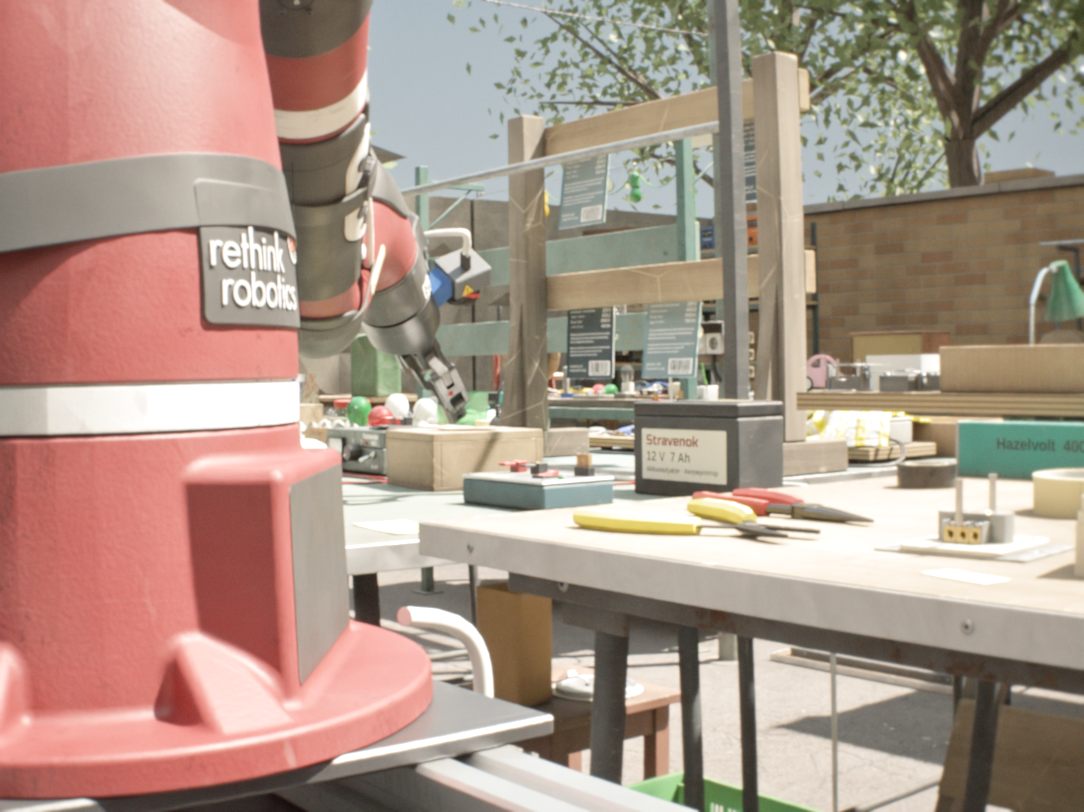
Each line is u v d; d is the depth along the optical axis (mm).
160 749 295
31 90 323
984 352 1290
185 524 333
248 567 334
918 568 627
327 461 402
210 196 341
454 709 374
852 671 3733
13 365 316
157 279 329
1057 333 5715
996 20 10402
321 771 322
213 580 333
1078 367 1199
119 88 330
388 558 1013
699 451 1304
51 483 317
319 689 355
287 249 378
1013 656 517
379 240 1146
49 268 318
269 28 776
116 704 319
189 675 321
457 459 1444
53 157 321
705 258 8315
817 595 604
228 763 302
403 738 344
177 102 339
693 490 1313
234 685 323
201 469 336
